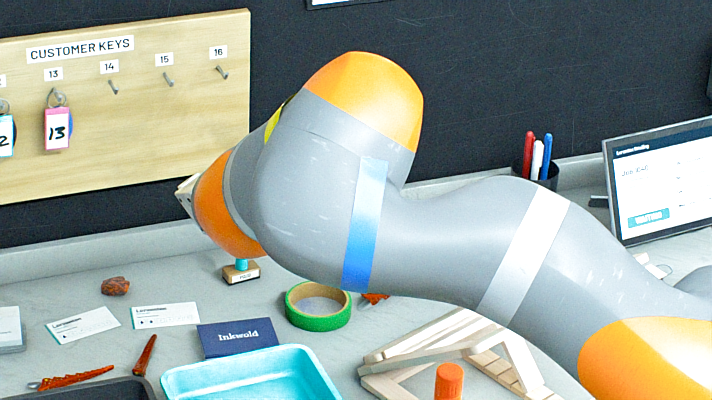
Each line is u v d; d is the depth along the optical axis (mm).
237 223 1788
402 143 1561
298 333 2228
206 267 2348
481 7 2352
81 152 2223
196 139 2278
